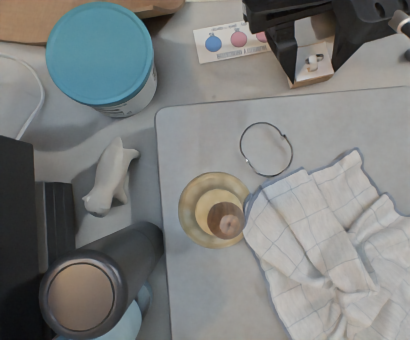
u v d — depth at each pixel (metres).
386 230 0.343
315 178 0.356
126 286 0.198
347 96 0.368
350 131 0.364
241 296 0.349
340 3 0.241
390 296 0.321
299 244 0.348
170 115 0.364
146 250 0.280
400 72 0.418
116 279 0.195
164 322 0.390
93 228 0.399
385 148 0.363
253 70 0.416
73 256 0.197
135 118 0.410
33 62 0.415
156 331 0.389
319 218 0.349
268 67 0.417
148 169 0.405
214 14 0.422
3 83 0.412
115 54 0.334
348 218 0.355
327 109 0.366
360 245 0.344
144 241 0.293
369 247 0.331
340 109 0.366
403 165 0.362
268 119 0.365
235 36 0.418
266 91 0.414
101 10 0.337
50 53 0.332
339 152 0.362
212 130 0.363
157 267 0.395
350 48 0.355
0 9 0.415
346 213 0.354
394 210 0.356
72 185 0.403
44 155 0.405
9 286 0.254
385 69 0.418
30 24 0.410
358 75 0.417
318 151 0.362
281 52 0.329
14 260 0.263
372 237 0.338
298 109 0.366
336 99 0.367
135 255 0.243
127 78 0.332
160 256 0.360
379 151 0.363
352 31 0.237
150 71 0.337
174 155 0.361
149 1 0.412
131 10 0.348
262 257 0.344
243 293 0.349
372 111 0.367
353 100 0.367
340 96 0.368
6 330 0.245
